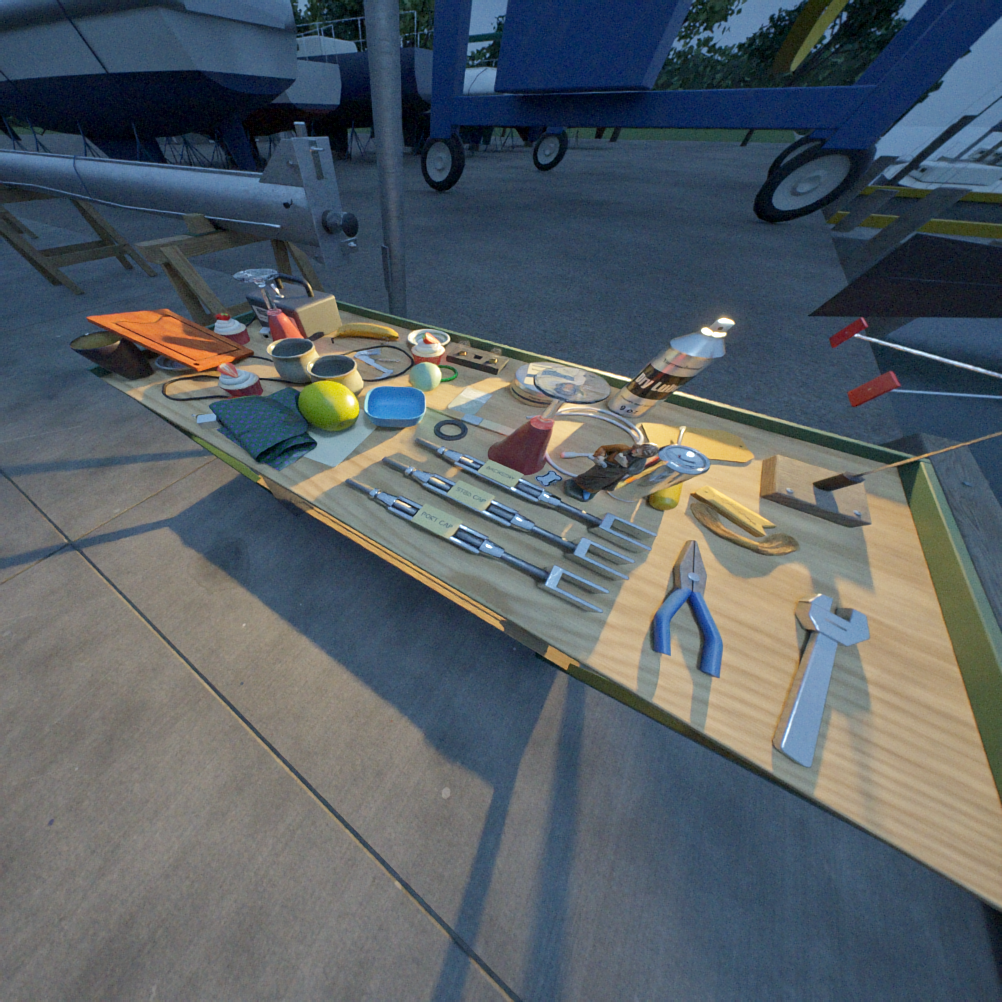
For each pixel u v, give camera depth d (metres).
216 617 0.972
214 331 0.624
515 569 0.329
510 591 0.314
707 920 0.606
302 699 0.835
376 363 0.608
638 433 0.463
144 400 0.525
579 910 0.613
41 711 0.816
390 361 0.606
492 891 0.628
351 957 0.578
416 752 0.765
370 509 0.379
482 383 0.562
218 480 1.341
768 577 0.324
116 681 0.860
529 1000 0.550
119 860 0.652
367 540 0.942
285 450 0.439
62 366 1.956
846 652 0.278
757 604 0.306
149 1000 0.549
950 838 0.206
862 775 0.226
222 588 1.032
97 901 0.618
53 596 1.013
